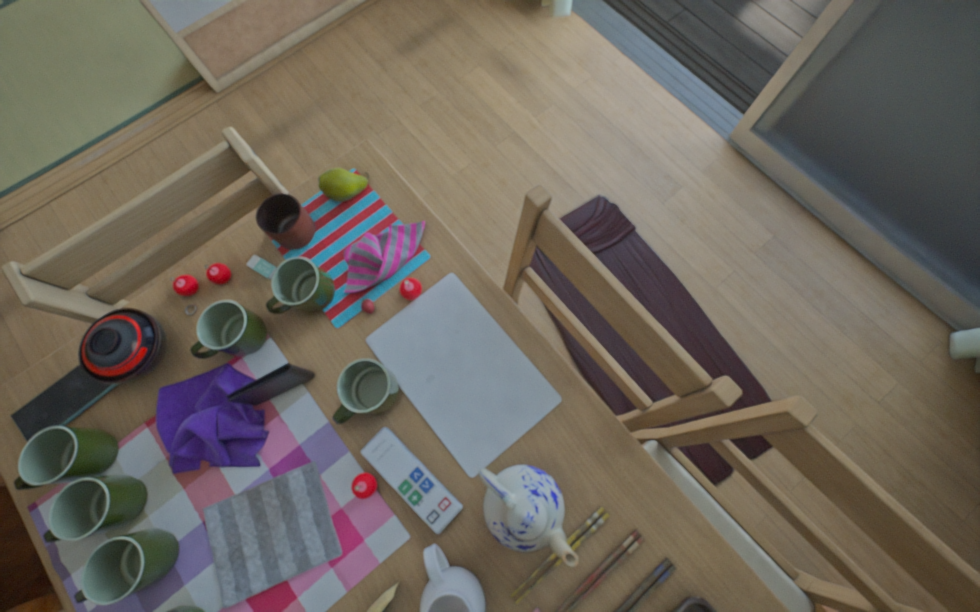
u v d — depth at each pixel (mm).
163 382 780
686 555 681
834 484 645
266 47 1883
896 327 1524
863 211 1524
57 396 768
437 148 1777
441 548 693
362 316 804
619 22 1931
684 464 1029
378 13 1987
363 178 851
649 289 1574
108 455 720
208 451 733
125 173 1787
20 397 780
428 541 697
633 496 707
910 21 1131
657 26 1922
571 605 667
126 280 894
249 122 1841
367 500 715
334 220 858
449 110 1828
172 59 1939
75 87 1908
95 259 814
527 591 661
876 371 1485
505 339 782
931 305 1540
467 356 775
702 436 840
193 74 1914
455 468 726
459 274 821
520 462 726
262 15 1779
